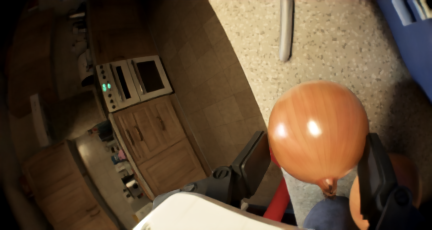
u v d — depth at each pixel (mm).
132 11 1495
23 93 541
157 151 1448
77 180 923
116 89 1227
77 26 1100
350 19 73
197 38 1294
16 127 514
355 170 108
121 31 1357
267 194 1468
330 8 79
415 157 54
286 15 97
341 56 91
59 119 1063
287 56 114
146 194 1304
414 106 52
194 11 1187
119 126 1216
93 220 897
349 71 90
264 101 154
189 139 1852
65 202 738
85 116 1337
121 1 1366
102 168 1366
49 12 675
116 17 1311
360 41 75
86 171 1204
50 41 804
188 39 1369
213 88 1404
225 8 137
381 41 61
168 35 1539
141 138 1322
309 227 106
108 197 1307
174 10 1333
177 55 1562
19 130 555
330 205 108
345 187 119
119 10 1343
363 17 64
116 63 1257
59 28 1024
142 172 1272
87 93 1393
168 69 1767
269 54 131
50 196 622
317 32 96
